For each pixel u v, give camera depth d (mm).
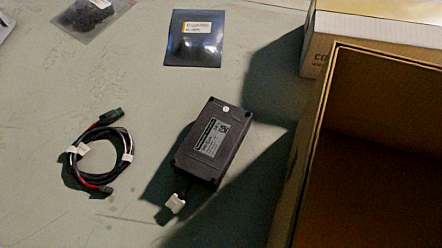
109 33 633
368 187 484
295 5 667
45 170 505
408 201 474
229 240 456
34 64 600
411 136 470
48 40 626
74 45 620
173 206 456
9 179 499
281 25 639
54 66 597
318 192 481
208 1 671
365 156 507
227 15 653
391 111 427
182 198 459
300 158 329
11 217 473
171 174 500
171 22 641
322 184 486
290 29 634
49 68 595
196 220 468
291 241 266
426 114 410
